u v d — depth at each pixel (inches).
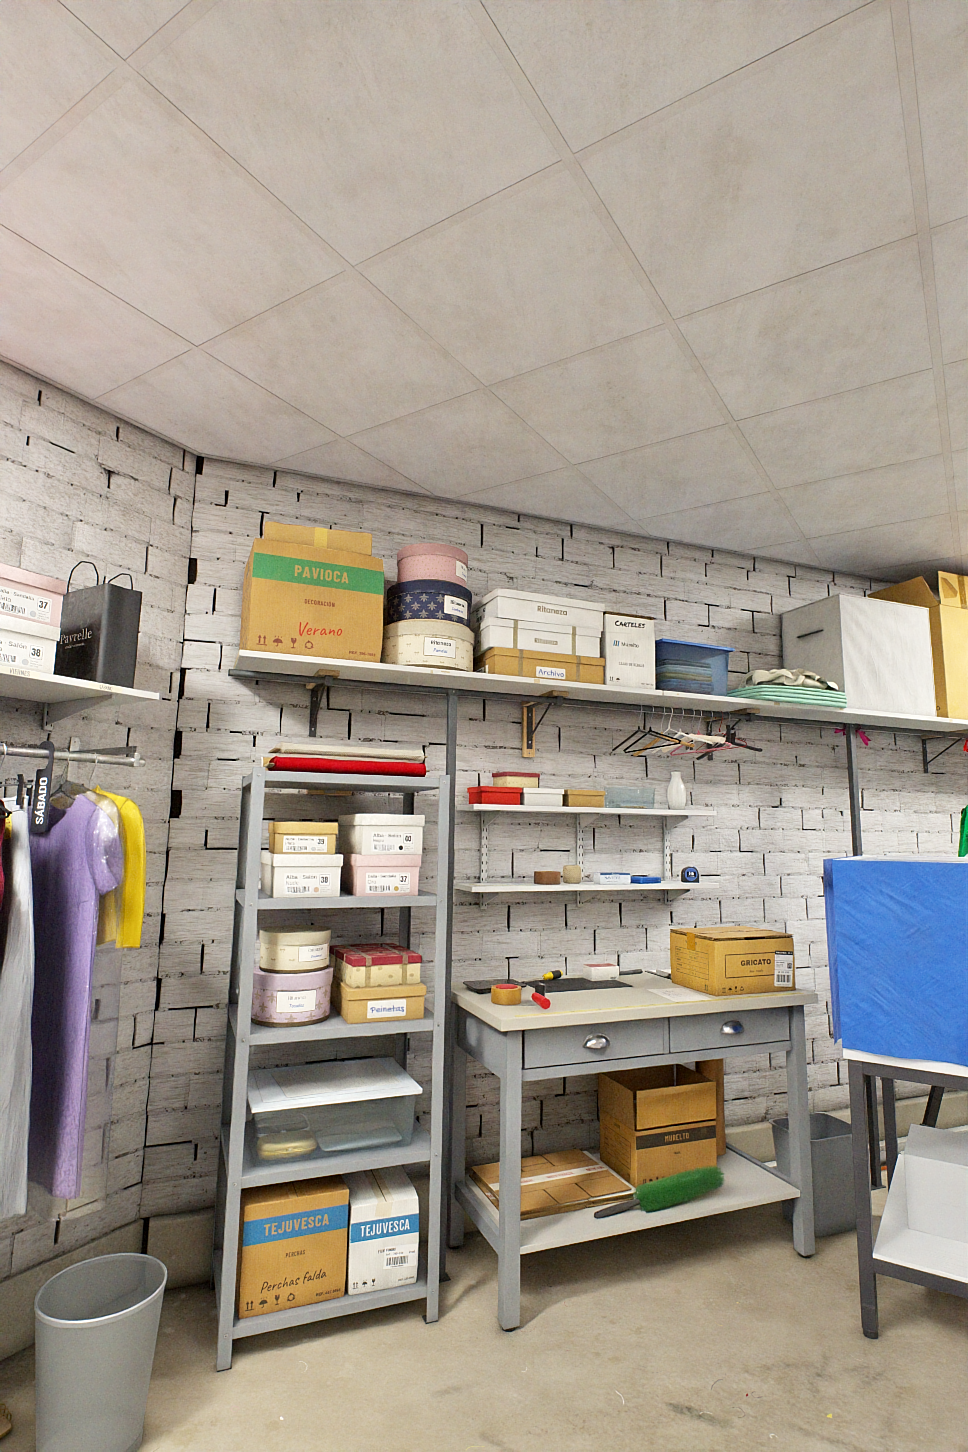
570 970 122.96
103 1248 91.76
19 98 57.46
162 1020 100.27
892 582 162.83
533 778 118.33
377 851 95.99
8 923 68.93
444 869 97.36
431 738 119.43
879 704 136.26
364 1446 71.14
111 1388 67.71
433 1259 90.35
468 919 117.67
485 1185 103.91
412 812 113.70
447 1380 79.91
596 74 55.05
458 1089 108.18
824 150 60.87
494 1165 108.58
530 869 122.66
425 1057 112.36
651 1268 101.20
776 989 109.44
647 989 109.92
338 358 88.58
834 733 150.85
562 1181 103.82
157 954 101.00
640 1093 106.50
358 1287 88.15
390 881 96.14
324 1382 79.36
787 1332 88.43
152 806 101.93
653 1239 108.51
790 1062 108.46
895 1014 89.21
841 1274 100.37
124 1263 77.68
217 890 104.97
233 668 104.93
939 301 77.79
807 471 114.29
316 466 114.91
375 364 89.62
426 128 59.49
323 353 87.69
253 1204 85.27
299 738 111.88
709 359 87.82
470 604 113.70
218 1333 81.68
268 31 52.39
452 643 107.19
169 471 107.74
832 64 54.10
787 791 144.45
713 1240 108.45
